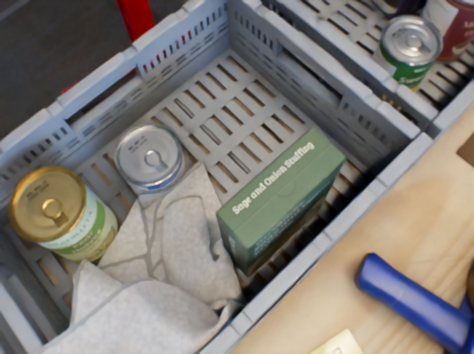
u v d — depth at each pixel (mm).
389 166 404
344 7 613
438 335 419
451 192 516
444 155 534
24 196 410
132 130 484
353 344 456
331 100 491
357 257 492
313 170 355
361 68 451
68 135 482
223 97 566
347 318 468
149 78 516
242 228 339
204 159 533
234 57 589
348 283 482
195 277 445
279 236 408
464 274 480
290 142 537
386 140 451
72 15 1756
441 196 515
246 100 563
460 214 506
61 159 503
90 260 484
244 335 421
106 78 462
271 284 368
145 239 480
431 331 422
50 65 1667
